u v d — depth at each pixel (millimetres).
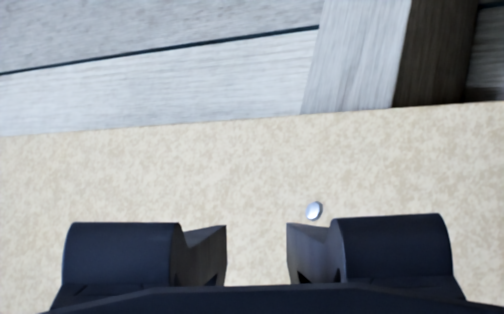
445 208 363
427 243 191
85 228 195
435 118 380
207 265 234
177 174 462
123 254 191
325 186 403
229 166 442
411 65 432
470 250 351
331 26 459
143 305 150
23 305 503
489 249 346
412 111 388
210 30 591
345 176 398
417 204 372
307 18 543
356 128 403
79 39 676
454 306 150
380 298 150
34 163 538
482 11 469
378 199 384
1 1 766
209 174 448
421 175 375
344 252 190
